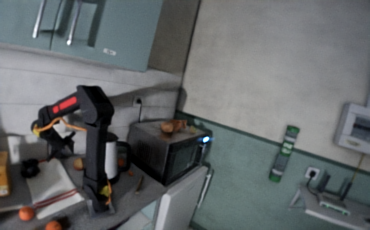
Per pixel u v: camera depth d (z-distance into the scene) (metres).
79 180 0.570
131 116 1.040
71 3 0.339
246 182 1.090
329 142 0.771
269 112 1.008
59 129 0.651
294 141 0.842
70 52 0.389
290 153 0.857
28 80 0.486
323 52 0.781
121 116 0.968
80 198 0.467
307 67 0.850
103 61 0.490
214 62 1.247
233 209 1.138
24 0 0.239
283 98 0.951
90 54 0.444
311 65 0.834
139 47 0.598
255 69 1.059
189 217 1.140
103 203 0.441
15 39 0.256
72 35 0.346
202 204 1.308
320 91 0.808
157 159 0.784
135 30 0.556
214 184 1.245
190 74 1.383
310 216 0.796
